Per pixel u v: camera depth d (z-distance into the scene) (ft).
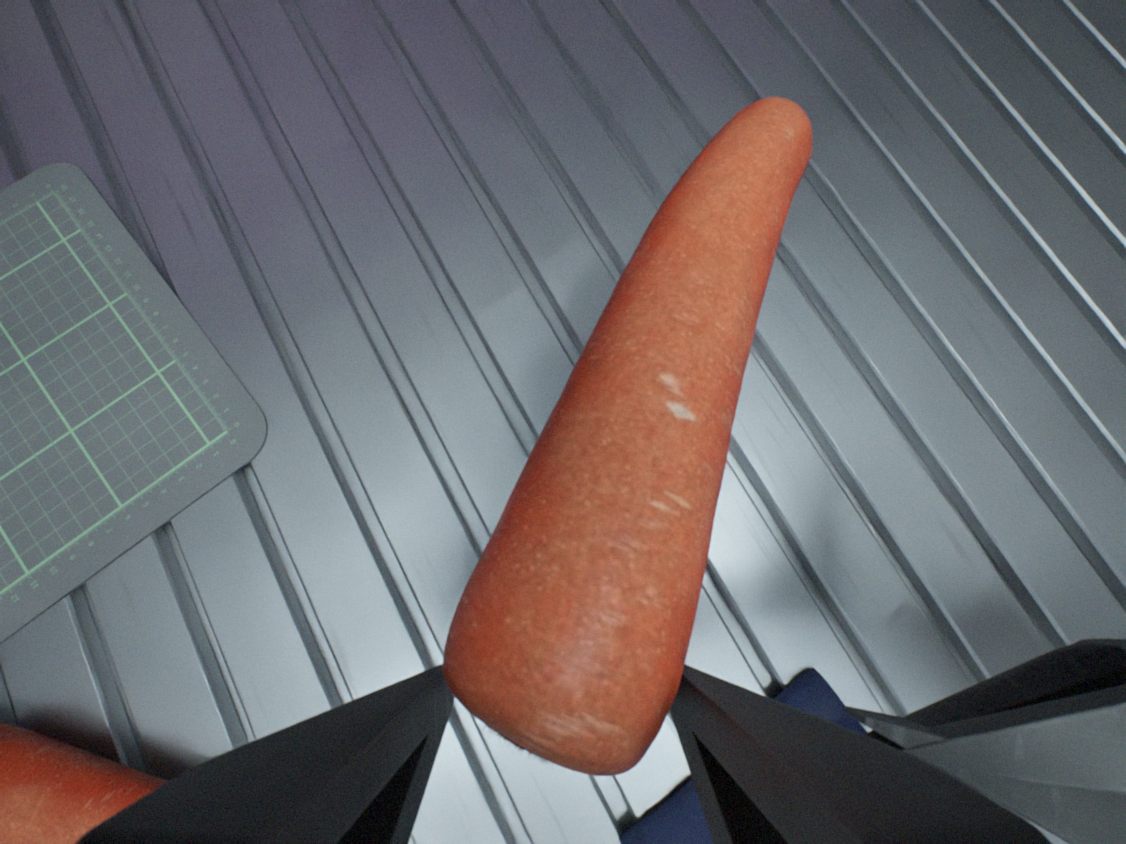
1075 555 0.993
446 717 0.419
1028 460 1.041
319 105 1.166
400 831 0.332
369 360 1.039
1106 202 1.168
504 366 1.044
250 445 0.988
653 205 1.134
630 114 1.184
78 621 0.923
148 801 0.224
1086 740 0.319
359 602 0.939
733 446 1.037
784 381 1.071
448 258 1.093
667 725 0.908
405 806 0.339
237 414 1.000
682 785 0.875
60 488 0.960
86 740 0.878
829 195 1.168
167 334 1.031
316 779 0.246
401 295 1.071
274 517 0.968
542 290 1.125
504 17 1.234
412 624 0.962
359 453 0.998
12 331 1.024
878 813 0.215
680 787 0.874
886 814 0.214
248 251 1.126
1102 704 0.322
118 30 1.195
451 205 1.120
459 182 1.133
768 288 1.098
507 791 0.882
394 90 1.180
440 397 1.026
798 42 1.247
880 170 1.170
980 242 1.136
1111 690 0.334
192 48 1.190
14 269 1.052
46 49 1.179
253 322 1.050
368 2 1.281
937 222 1.152
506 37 1.221
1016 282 1.117
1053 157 1.192
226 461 0.980
